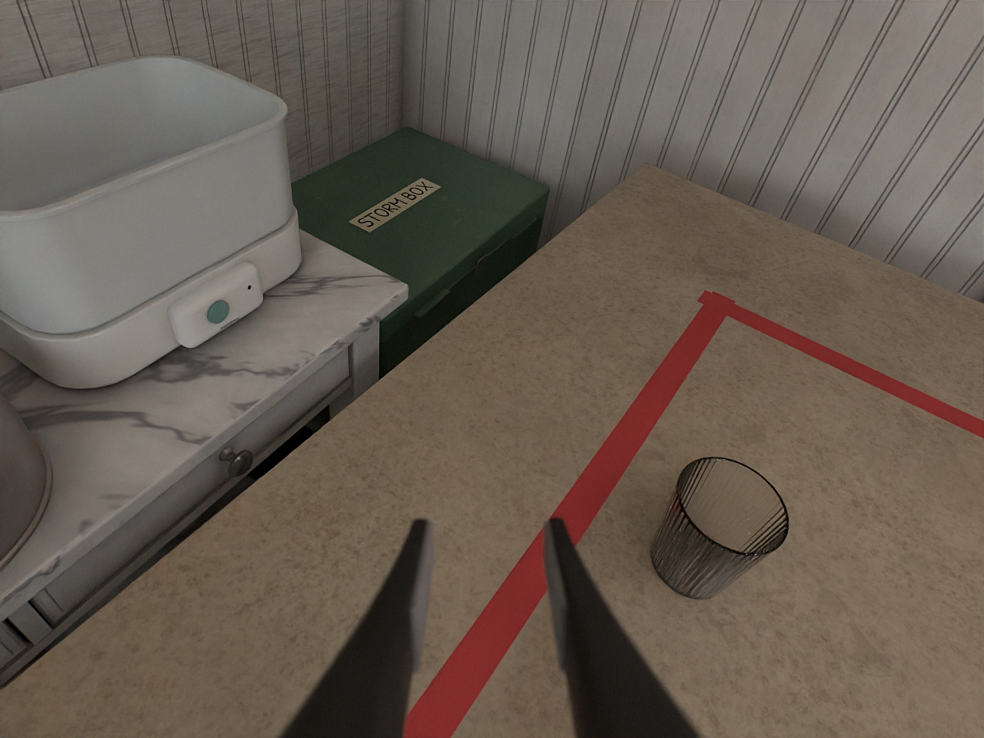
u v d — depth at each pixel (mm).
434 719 394
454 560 472
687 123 1158
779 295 787
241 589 434
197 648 404
